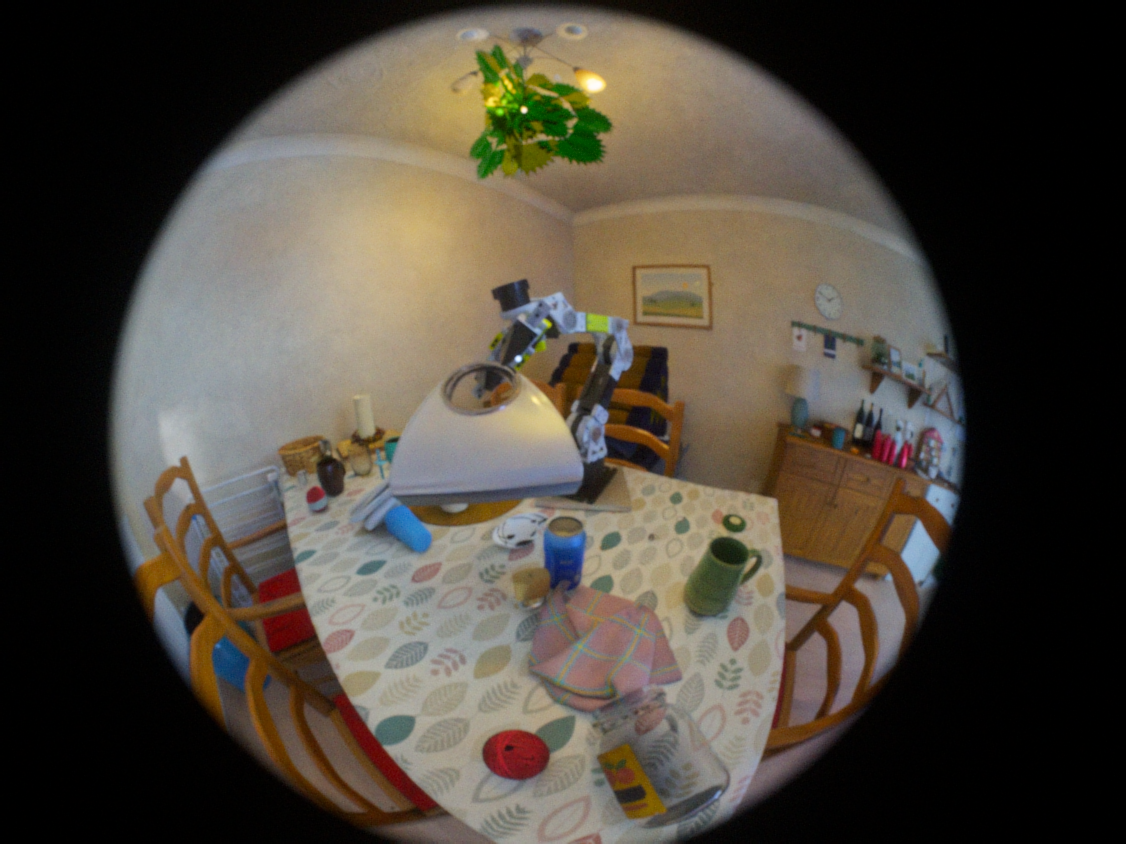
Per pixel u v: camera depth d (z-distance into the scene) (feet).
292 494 2.040
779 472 3.660
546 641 1.004
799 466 3.327
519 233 5.205
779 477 3.654
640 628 0.991
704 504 2.040
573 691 0.703
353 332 3.319
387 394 4.009
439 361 4.630
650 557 1.535
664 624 1.033
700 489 2.277
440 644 0.964
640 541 1.699
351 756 0.836
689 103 1.164
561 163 3.616
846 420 3.099
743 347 4.657
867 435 2.503
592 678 0.744
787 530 3.587
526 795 0.284
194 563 1.228
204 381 1.525
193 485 1.057
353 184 2.315
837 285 2.459
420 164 2.947
